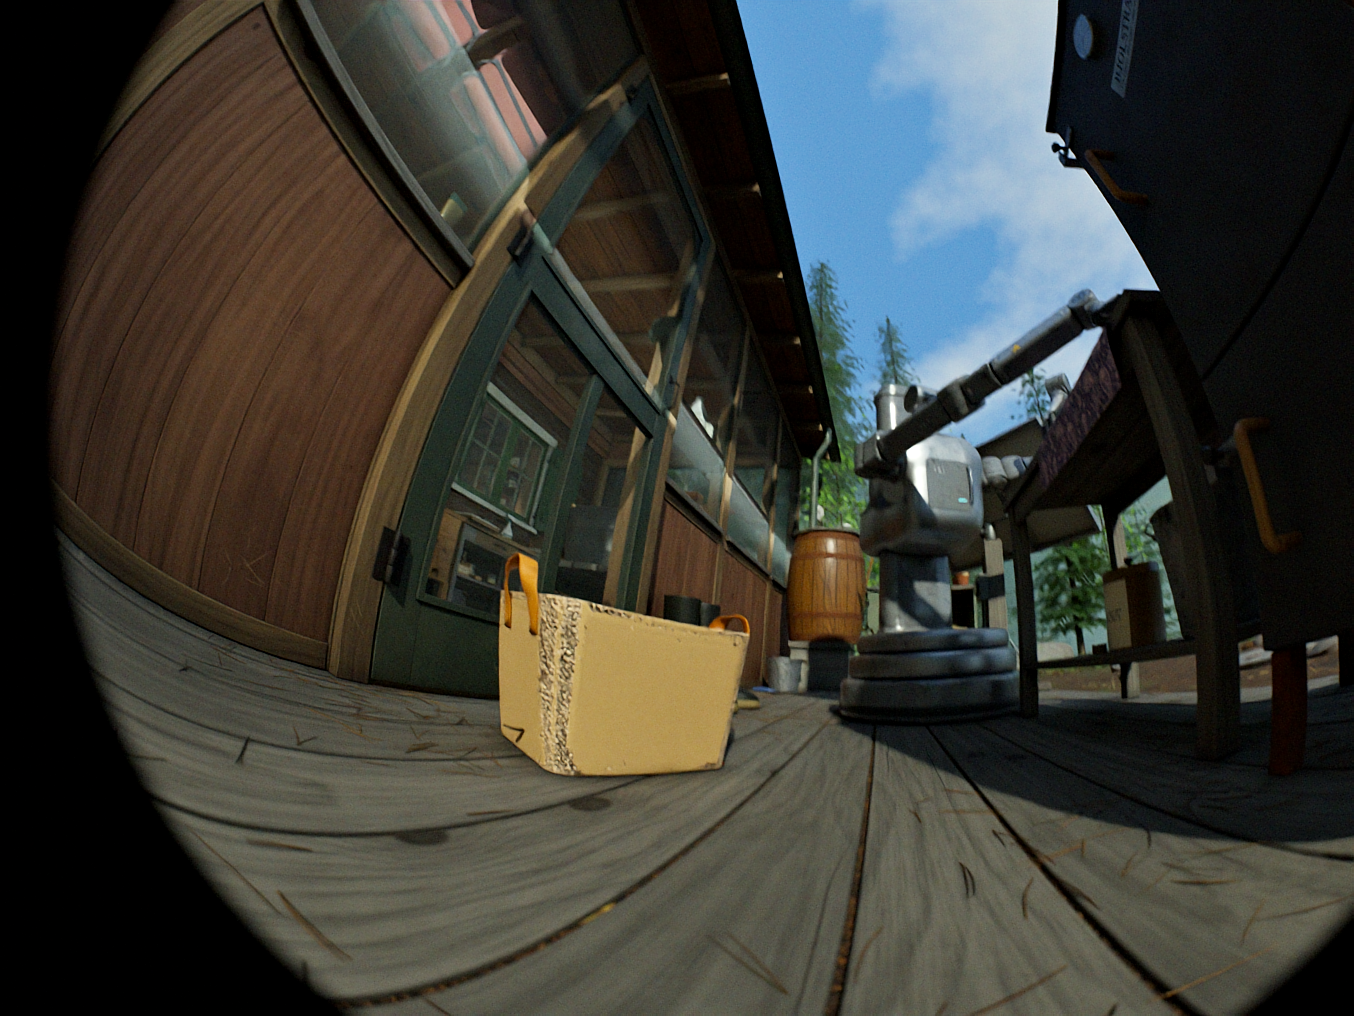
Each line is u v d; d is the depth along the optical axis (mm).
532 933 101
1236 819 137
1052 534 2092
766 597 3060
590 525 1829
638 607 1344
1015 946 109
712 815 360
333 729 223
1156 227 428
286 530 368
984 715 1057
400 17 478
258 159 256
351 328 505
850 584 3088
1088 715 847
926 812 375
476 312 766
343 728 239
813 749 769
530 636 470
